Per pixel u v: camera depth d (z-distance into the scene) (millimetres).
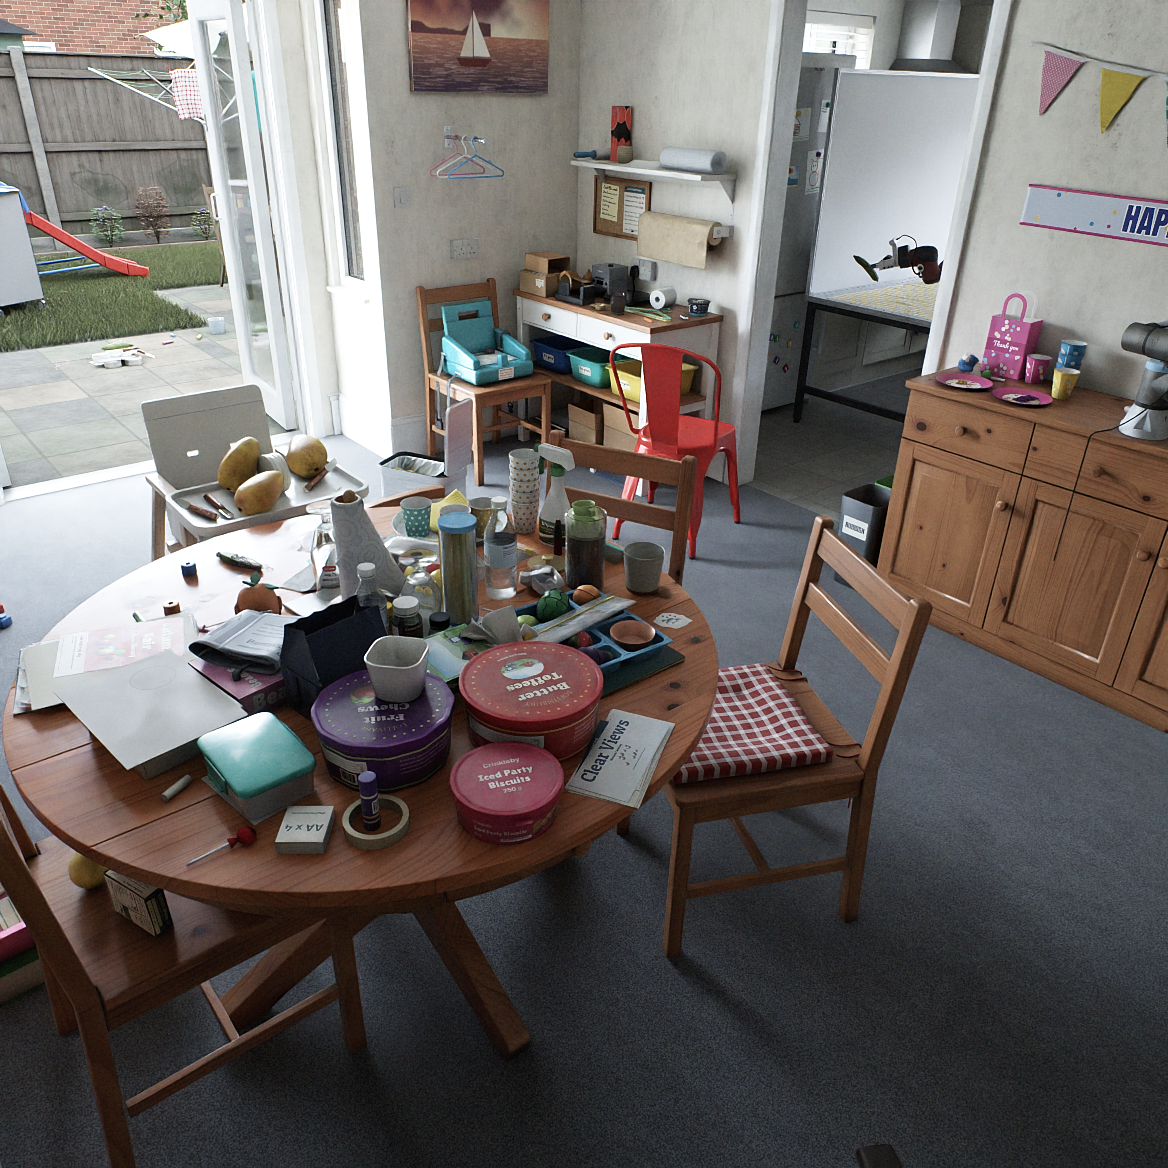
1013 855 2377
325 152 4377
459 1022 1919
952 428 3091
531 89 4361
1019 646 3139
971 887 2278
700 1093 1797
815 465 4789
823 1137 1727
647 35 4144
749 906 2209
